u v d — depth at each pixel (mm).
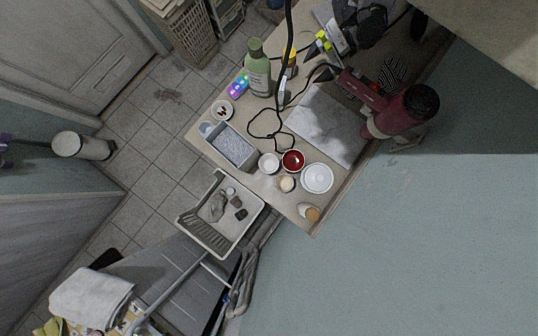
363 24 381
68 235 1215
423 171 314
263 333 428
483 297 148
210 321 1103
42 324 1326
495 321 134
